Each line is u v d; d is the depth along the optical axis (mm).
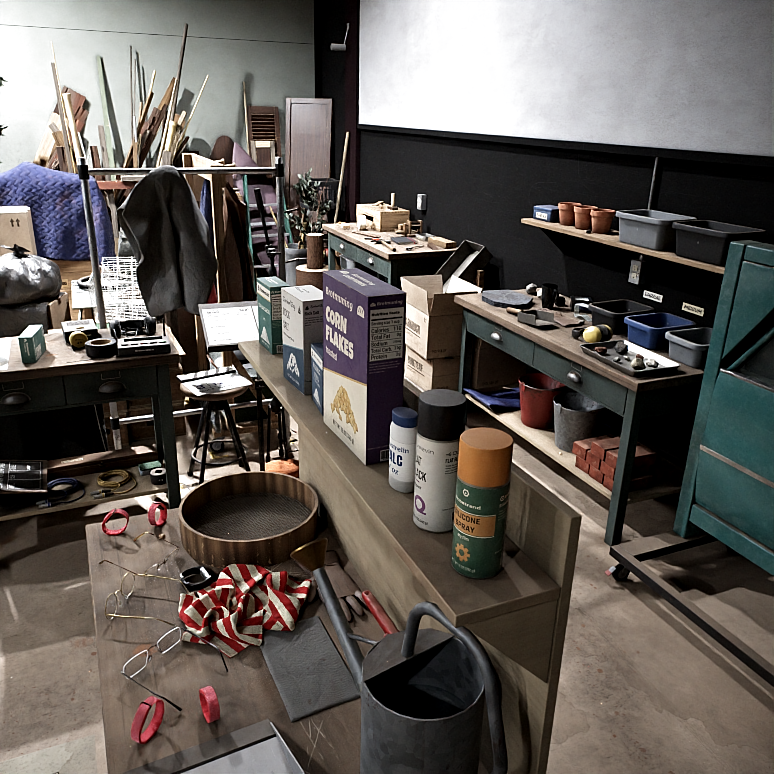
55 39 6423
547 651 946
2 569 2953
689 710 2338
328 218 7517
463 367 4217
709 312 3288
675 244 3248
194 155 4021
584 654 2563
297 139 7413
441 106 5214
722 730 2267
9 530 3218
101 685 1324
